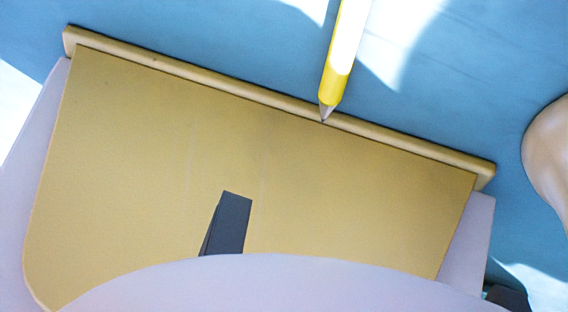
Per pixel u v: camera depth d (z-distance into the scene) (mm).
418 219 217
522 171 229
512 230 263
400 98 213
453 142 225
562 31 173
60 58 234
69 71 221
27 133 221
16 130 307
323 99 210
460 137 222
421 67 199
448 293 67
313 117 226
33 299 200
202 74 225
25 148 219
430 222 217
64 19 226
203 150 216
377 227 214
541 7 168
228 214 92
